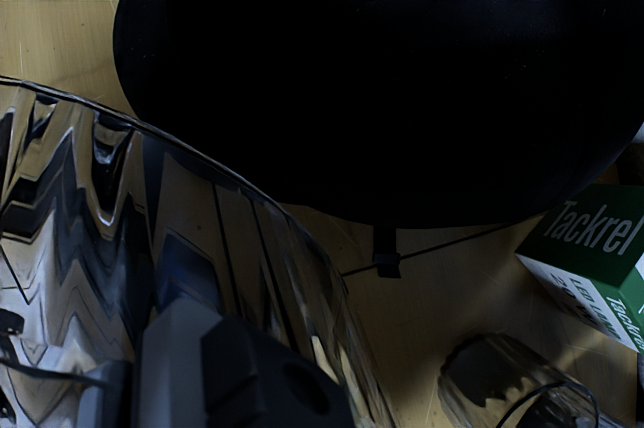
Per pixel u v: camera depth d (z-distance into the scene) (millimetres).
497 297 298
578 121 135
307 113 154
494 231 294
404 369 299
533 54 121
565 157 148
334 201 209
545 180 159
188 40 176
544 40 119
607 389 308
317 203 225
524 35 119
